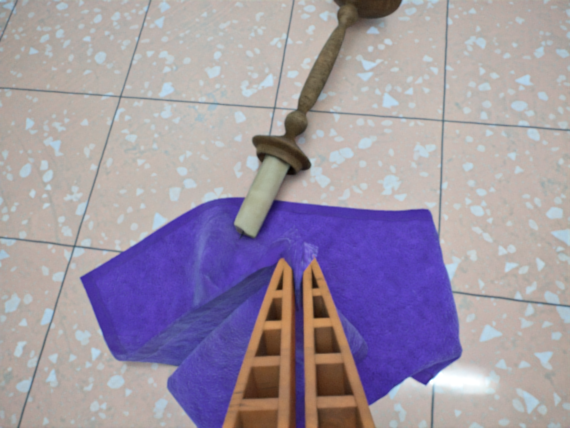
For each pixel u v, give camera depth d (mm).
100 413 267
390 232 284
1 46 371
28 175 327
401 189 298
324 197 301
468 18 340
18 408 272
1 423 270
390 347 256
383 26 344
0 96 353
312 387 128
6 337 287
